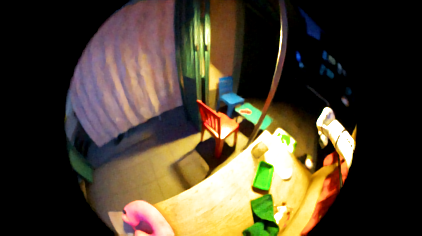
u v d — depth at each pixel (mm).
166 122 1838
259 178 437
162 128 1711
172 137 1562
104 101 694
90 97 425
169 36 833
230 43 1241
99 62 318
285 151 553
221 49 1252
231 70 1686
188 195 381
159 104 1468
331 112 100
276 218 169
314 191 172
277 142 623
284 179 391
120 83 807
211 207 336
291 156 511
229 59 1480
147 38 668
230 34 1101
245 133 1647
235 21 912
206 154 1348
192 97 1303
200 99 1207
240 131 1683
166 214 276
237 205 336
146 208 226
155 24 553
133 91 1017
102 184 522
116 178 790
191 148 1418
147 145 1398
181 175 1092
